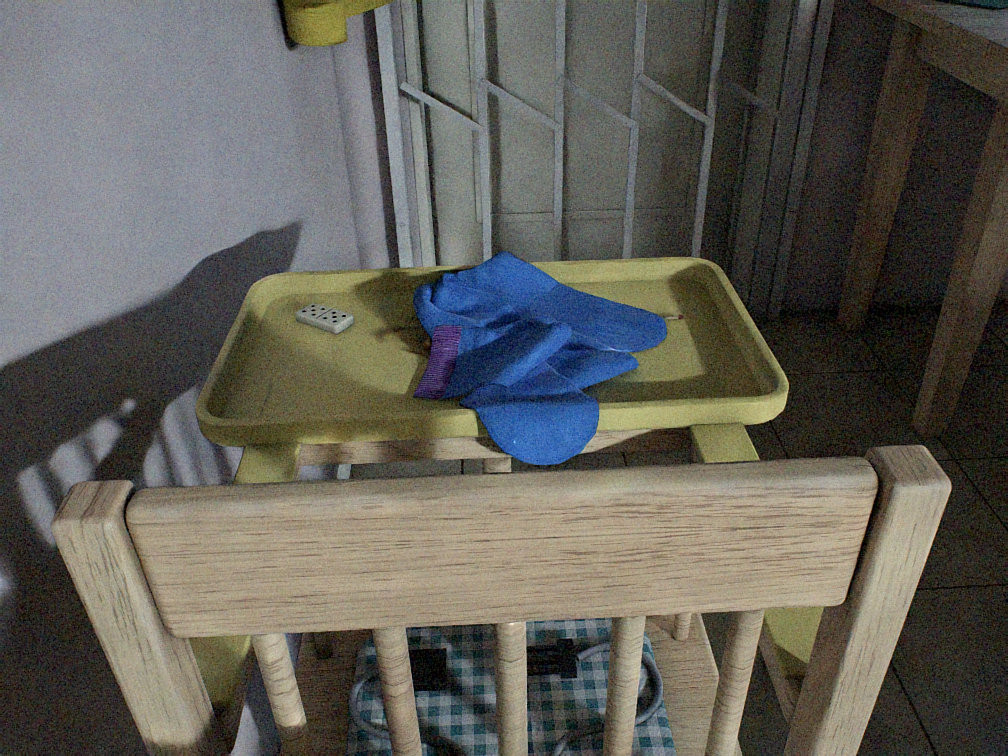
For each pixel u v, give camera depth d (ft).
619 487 1.011
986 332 6.942
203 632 1.104
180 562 1.033
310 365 2.195
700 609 1.121
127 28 2.393
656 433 1.985
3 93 1.744
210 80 3.137
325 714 2.072
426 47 6.553
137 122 2.440
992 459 5.607
